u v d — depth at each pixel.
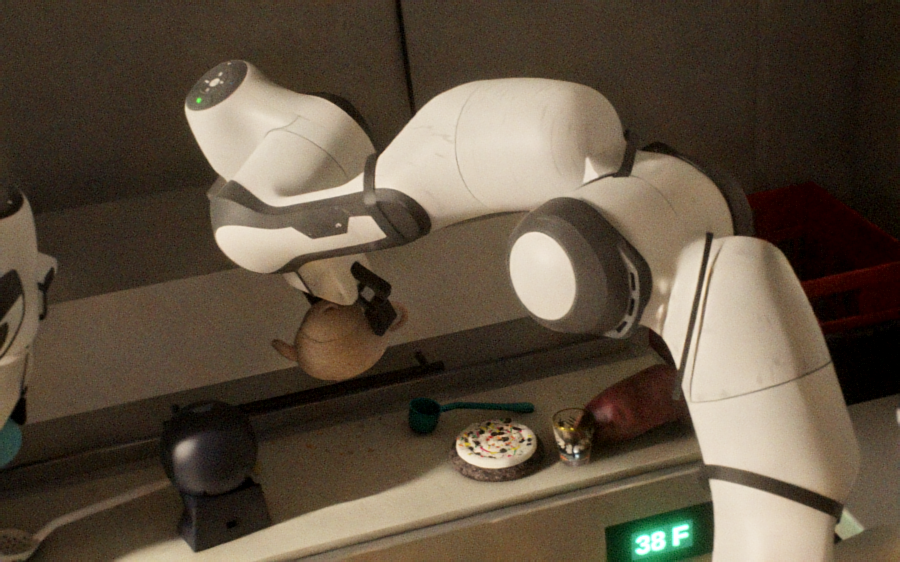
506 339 2.100
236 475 1.770
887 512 1.793
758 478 1.205
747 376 1.204
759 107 2.750
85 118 2.396
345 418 2.049
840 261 2.752
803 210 2.813
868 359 2.455
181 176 2.476
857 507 1.804
